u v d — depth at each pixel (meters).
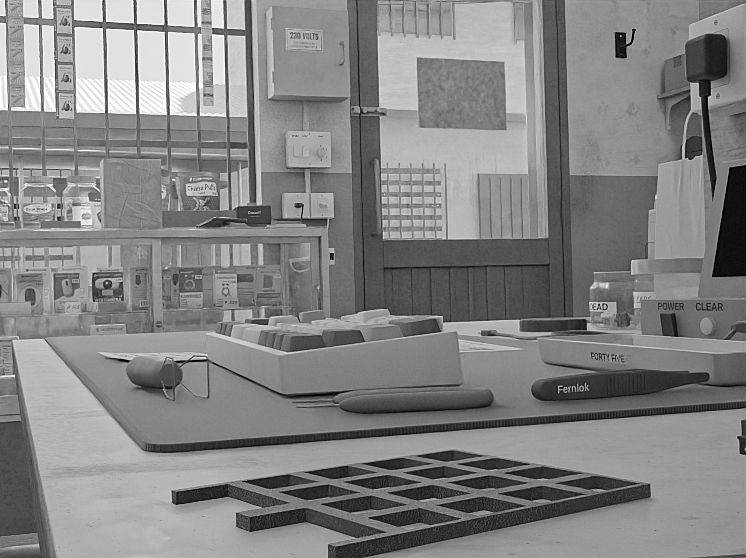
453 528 0.221
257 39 3.615
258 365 0.527
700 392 0.456
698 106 0.981
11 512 2.853
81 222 3.270
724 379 0.473
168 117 3.588
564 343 0.599
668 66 4.082
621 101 4.095
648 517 0.235
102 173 2.999
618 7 4.096
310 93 3.574
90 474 0.309
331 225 3.694
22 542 2.855
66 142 3.487
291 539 0.224
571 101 4.021
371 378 0.486
